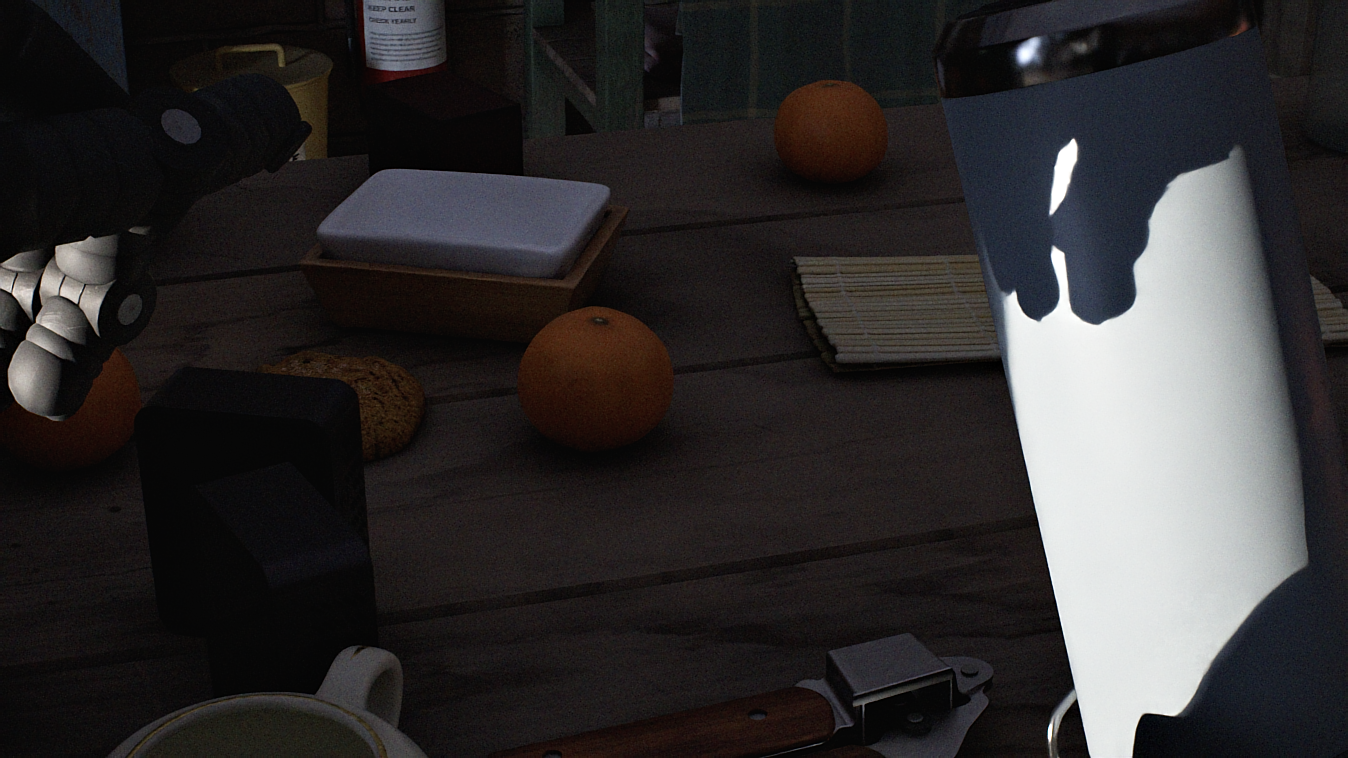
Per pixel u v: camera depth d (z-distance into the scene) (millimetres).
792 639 646
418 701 611
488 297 835
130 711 603
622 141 1106
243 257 945
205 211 1001
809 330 864
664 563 689
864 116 1021
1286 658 470
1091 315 461
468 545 699
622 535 707
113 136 286
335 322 864
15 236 272
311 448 604
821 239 972
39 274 336
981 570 686
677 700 613
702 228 991
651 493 735
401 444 761
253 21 3237
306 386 620
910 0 2888
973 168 476
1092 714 503
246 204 1011
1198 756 478
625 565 688
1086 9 445
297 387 619
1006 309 482
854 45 2894
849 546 702
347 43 3183
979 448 770
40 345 324
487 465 754
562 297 827
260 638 540
